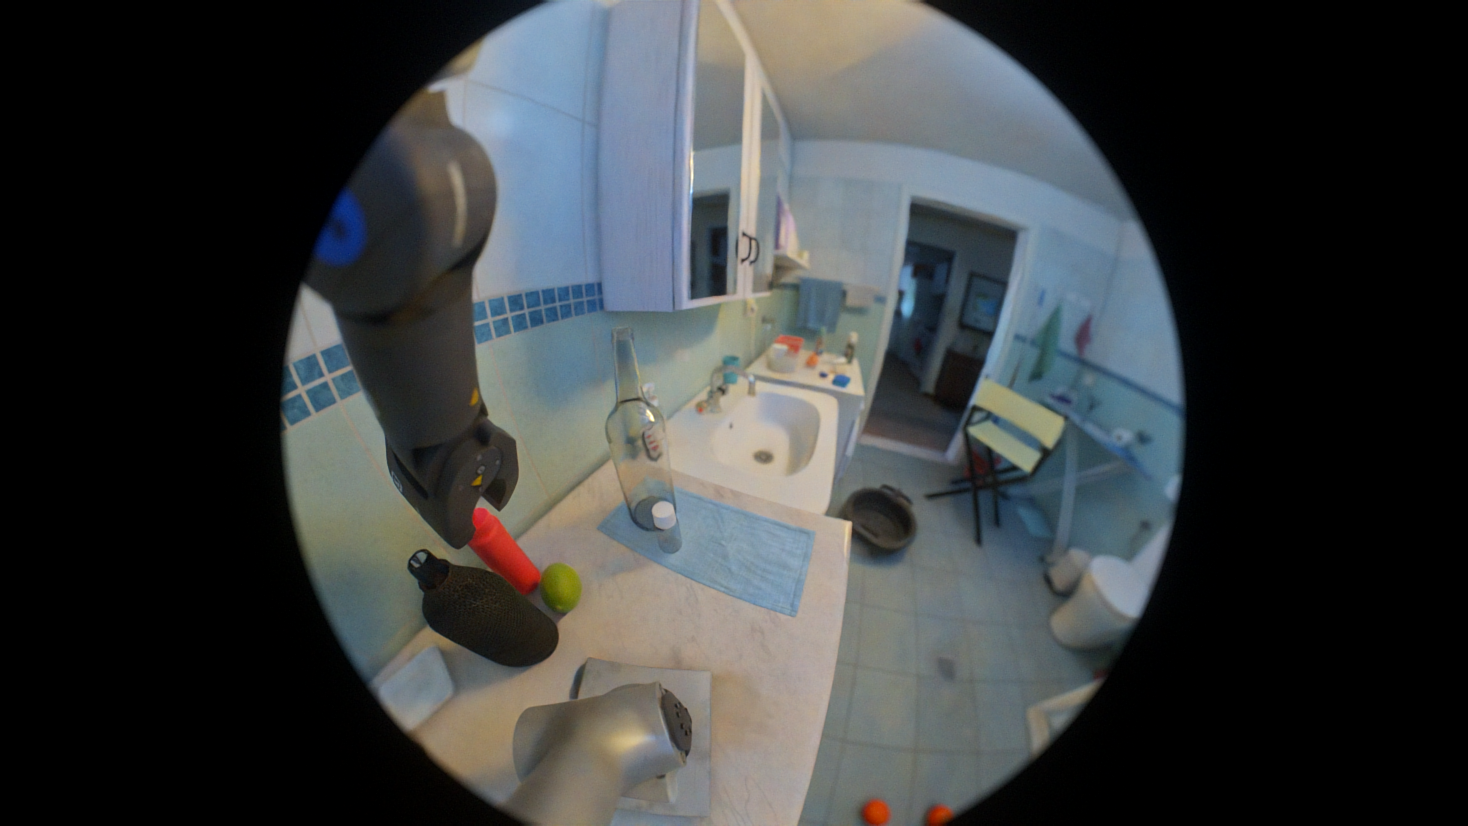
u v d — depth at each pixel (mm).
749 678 219
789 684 211
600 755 66
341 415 107
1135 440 585
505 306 275
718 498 476
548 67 151
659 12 143
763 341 1648
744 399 925
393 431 70
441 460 99
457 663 156
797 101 869
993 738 346
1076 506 966
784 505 469
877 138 1066
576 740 70
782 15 349
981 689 528
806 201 1500
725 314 1005
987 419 1370
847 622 927
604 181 328
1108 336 799
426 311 58
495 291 254
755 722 175
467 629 123
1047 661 492
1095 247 692
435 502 102
